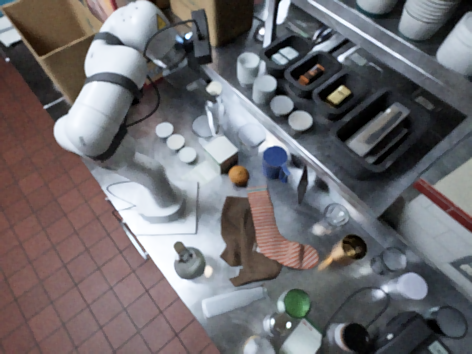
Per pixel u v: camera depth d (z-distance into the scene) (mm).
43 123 2316
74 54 991
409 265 915
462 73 562
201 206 1030
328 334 849
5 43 1404
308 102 898
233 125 1193
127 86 505
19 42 1418
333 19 656
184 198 991
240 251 953
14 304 1712
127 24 522
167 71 619
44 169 2125
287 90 921
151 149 1139
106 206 1995
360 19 607
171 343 1623
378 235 950
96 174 1088
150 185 778
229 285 910
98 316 1684
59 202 2007
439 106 1268
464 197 660
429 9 541
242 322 863
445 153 719
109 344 1620
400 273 927
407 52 573
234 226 974
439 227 771
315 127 855
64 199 2018
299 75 918
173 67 613
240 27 1013
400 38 570
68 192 2042
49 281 1771
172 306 1709
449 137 657
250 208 1010
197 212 1020
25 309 1700
